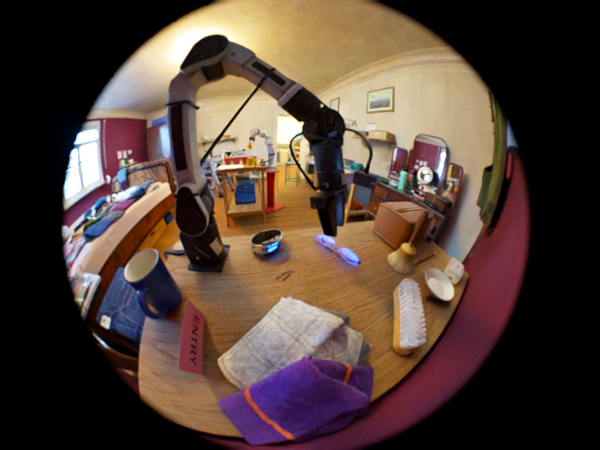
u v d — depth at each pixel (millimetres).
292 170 5618
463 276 219
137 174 1249
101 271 276
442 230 927
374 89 1387
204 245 233
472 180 571
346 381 87
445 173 842
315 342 121
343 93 2100
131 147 1662
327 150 225
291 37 737
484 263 146
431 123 834
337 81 1975
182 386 53
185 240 224
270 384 74
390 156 1593
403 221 312
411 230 310
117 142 1050
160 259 149
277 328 136
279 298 224
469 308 96
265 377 91
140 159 2210
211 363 105
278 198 2712
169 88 83
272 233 368
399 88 990
